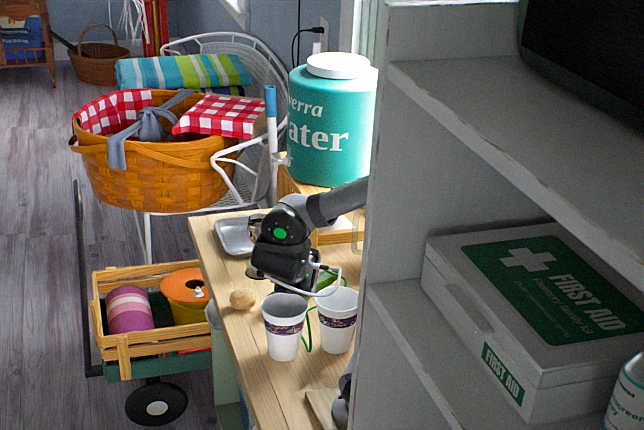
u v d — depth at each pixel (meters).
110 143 2.328
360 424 1.070
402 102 0.812
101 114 2.648
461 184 0.892
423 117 0.829
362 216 1.879
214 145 2.399
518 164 0.570
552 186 0.537
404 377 1.043
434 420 1.110
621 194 0.529
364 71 1.559
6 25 4.783
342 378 1.165
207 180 2.464
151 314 2.242
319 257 1.325
